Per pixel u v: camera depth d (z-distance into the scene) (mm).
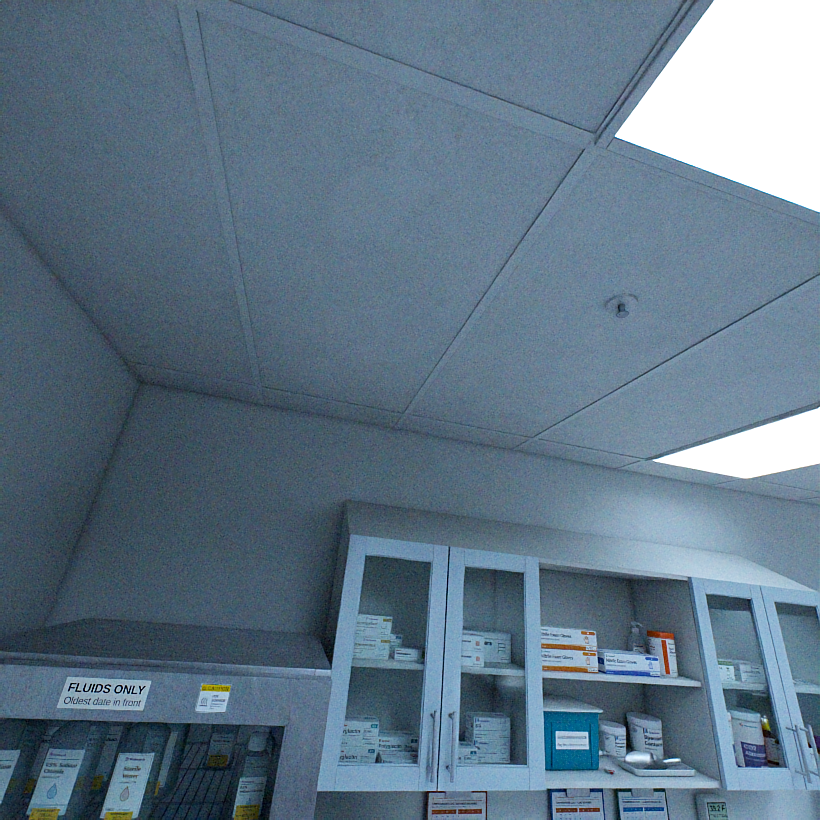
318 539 1648
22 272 973
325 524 1676
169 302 1148
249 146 702
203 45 572
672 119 597
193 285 1067
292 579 1571
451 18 519
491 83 581
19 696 759
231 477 1649
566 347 1168
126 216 872
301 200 793
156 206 840
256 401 1762
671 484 2205
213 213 843
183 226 883
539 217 773
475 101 601
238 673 876
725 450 1758
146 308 1186
